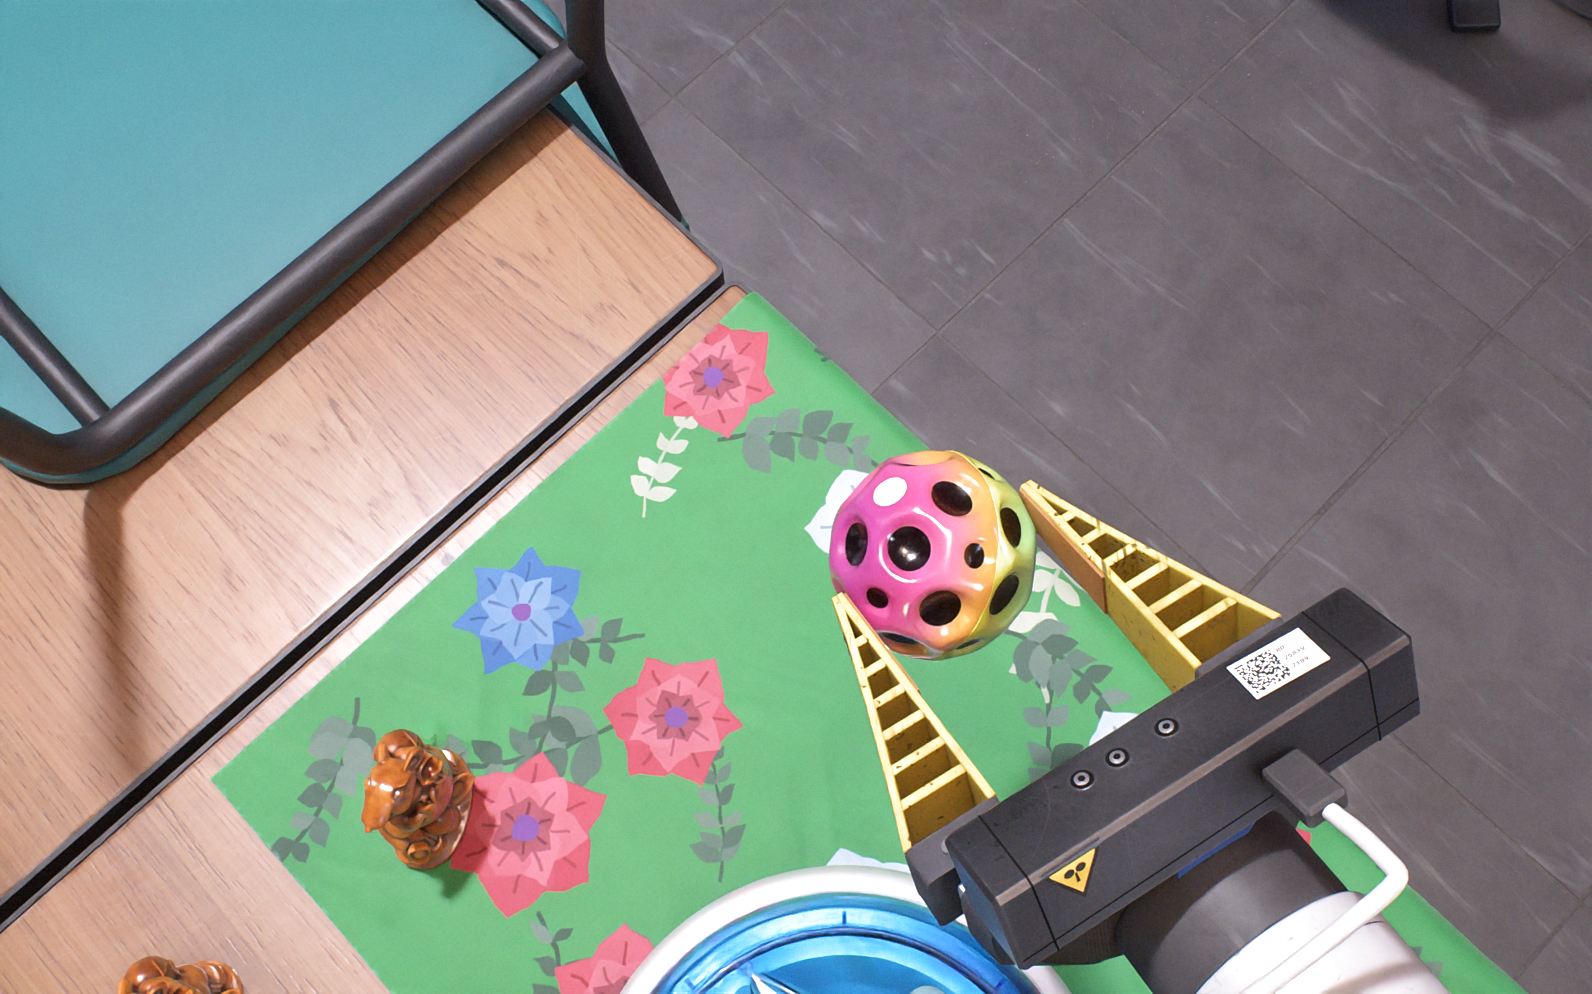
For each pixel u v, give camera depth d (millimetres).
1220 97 1749
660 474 831
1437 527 1580
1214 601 492
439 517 827
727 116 1759
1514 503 1586
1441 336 1647
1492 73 1749
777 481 828
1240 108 1744
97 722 797
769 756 781
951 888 457
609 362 855
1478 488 1592
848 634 509
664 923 756
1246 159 1723
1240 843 424
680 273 871
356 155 881
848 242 1703
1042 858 383
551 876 765
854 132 1748
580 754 784
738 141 1748
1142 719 405
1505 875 1468
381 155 880
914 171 1729
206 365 822
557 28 906
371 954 755
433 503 830
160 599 817
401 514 829
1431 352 1642
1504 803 1489
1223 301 1668
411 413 848
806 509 823
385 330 864
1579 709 1516
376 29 908
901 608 513
